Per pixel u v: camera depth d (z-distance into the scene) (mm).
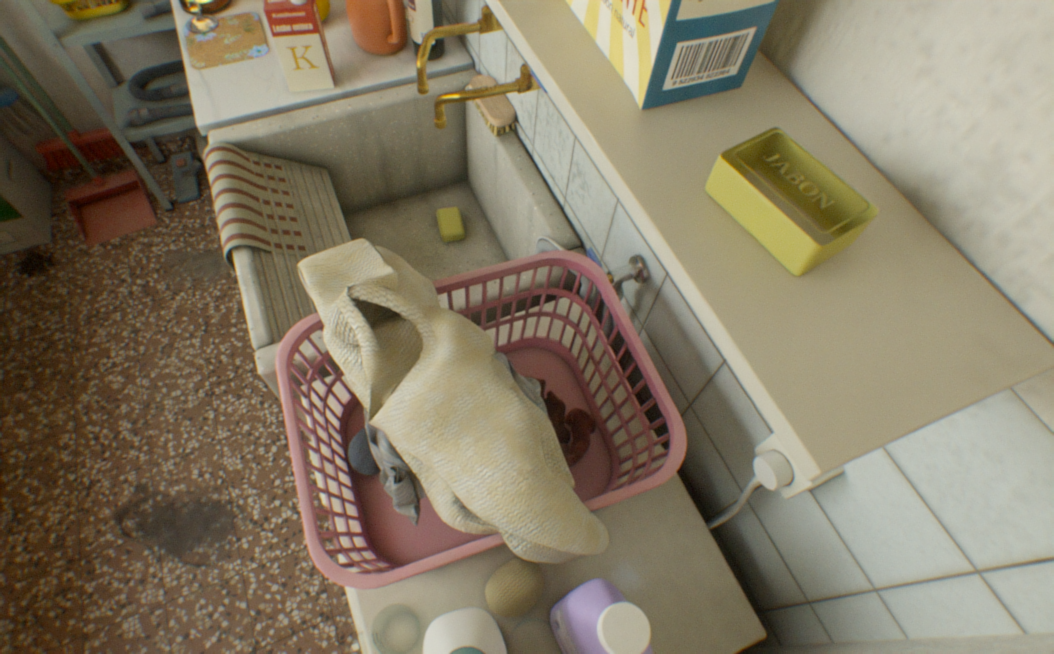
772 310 384
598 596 596
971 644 503
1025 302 390
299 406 735
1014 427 425
